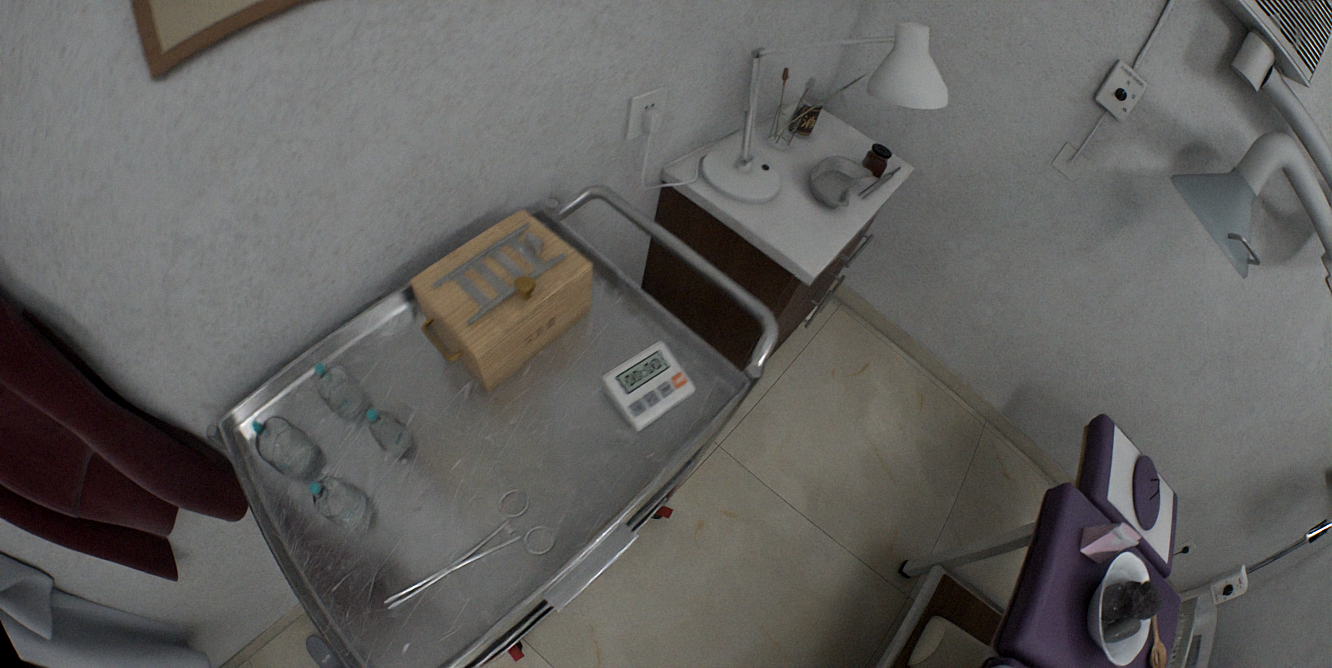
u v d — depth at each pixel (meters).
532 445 0.475
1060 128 0.931
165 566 0.290
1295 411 0.511
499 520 0.418
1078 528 0.643
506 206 0.648
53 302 0.120
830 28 1.069
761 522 1.236
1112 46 0.700
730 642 1.007
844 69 1.290
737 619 1.050
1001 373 1.462
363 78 0.346
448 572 0.367
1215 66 0.487
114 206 0.170
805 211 0.930
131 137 0.162
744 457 1.353
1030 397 1.411
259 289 0.371
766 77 1.001
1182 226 0.763
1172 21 0.527
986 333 1.435
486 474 0.444
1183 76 0.581
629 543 0.473
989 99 1.038
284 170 0.330
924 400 1.606
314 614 0.280
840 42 0.648
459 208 0.574
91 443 0.154
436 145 0.478
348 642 0.290
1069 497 0.687
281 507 0.348
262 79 0.255
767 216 0.894
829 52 1.172
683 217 0.981
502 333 0.449
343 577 0.331
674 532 1.177
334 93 0.329
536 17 0.461
